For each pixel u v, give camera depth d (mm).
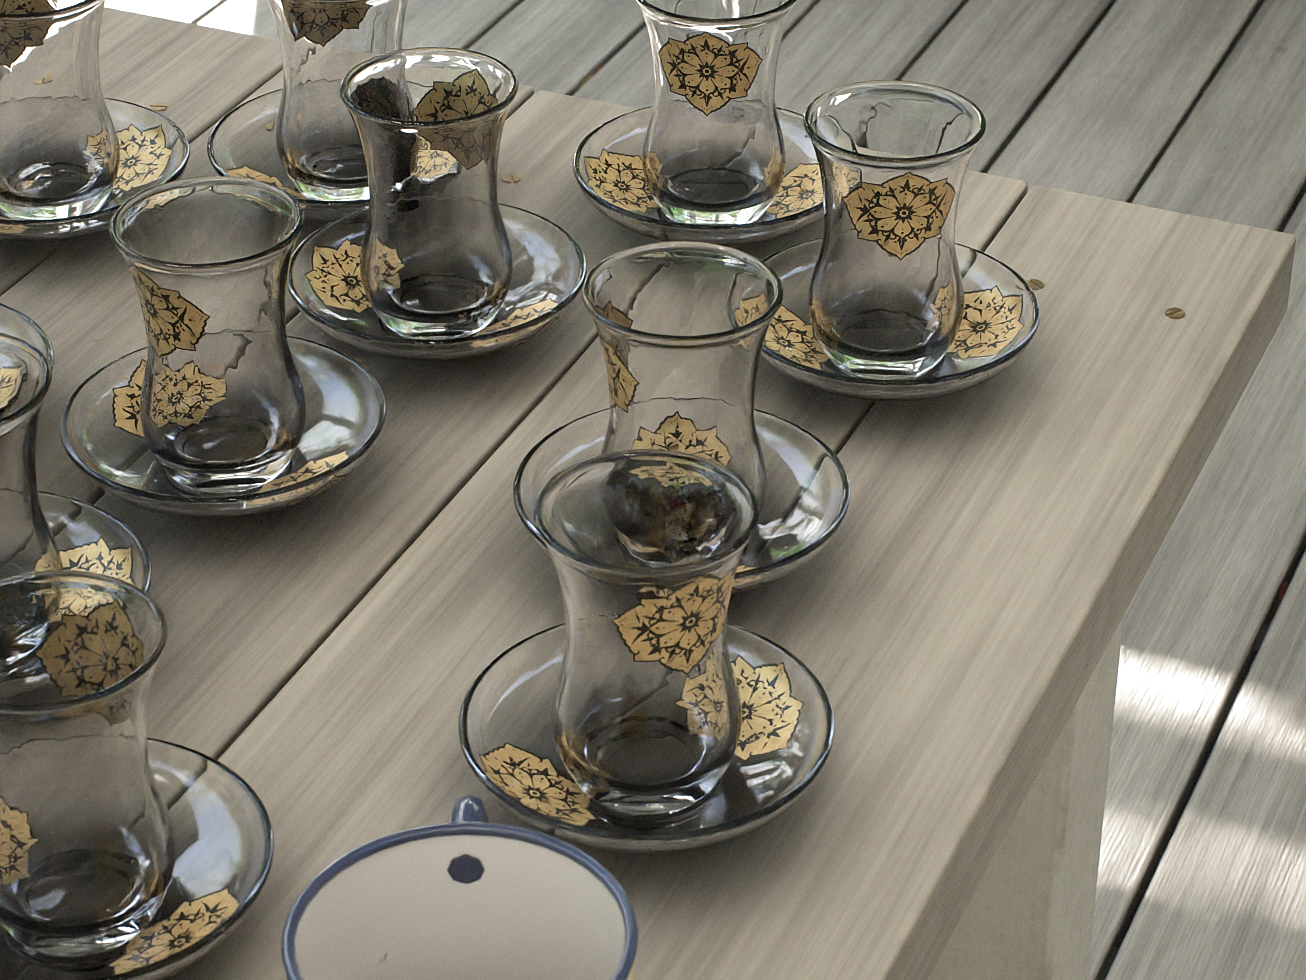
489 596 1016
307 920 765
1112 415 1110
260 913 884
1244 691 2315
